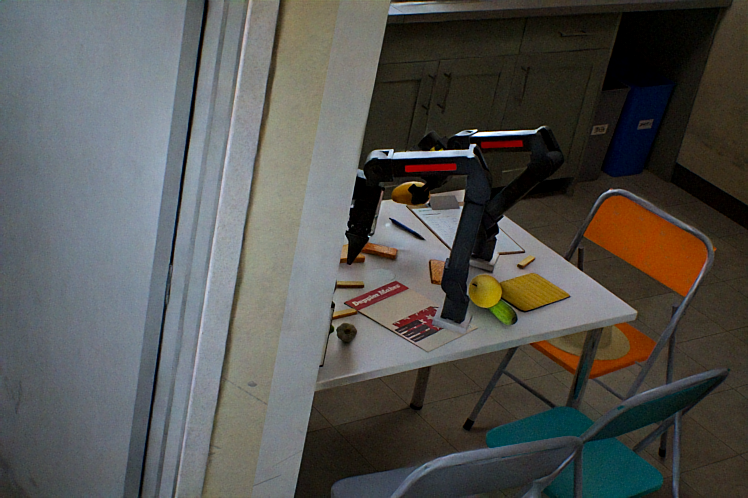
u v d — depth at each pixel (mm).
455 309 3654
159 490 3163
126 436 3156
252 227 2890
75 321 3271
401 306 3733
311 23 2732
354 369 3431
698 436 4873
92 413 3272
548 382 5004
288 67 2750
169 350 3012
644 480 3791
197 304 2914
